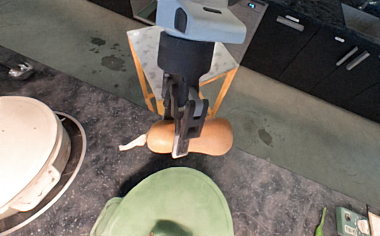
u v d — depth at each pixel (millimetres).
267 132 1570
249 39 1616
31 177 337
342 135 1734
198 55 221
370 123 1909
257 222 475
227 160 549
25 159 344
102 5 1997
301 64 1602
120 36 1827
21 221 380
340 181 1461
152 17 1930
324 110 1869
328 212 528
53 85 562
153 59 795
